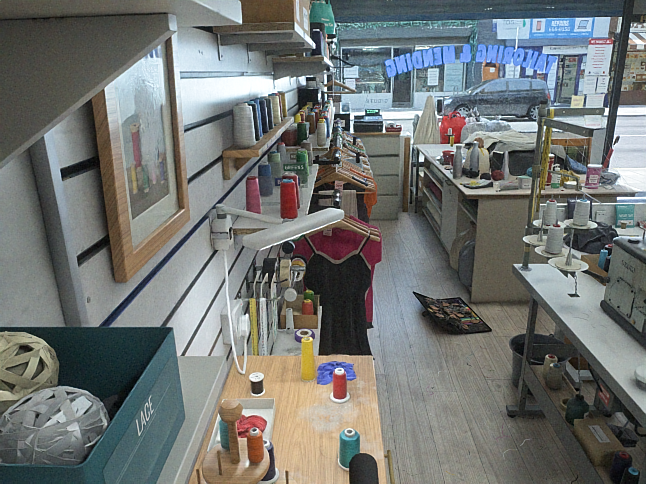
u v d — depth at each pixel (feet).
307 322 7.285
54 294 1.809
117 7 0.941
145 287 2.504
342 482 3.076
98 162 2.129
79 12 0.994
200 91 3.519
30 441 0.896
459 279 12.392
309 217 3.377
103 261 2.065
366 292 8.766
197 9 1.005
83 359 1.334
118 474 0.957
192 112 3.325
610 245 7.110
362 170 10.698
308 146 6.941
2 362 1.104
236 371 4.261
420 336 10.584
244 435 3.473
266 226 4.367
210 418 3.688
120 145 2.032
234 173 4.361
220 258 4.050
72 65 1.087
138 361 1.329
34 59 1.086
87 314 1.918
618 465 5.373
